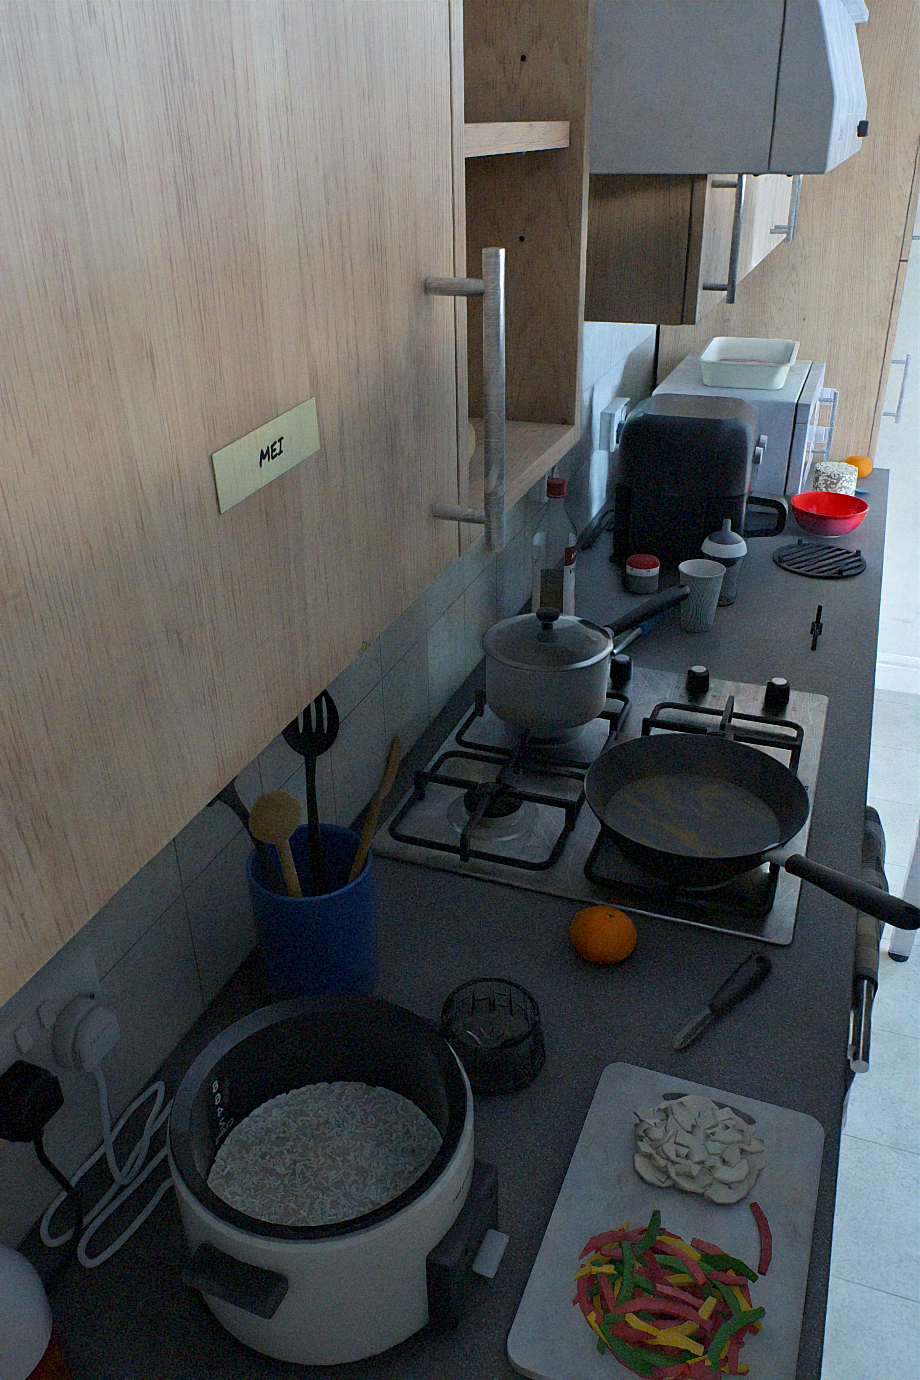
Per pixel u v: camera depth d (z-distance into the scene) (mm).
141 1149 919
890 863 2707
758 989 1085
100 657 363
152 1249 844
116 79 325
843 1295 1717
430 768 1454
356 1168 820
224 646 438
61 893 364
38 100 298
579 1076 991
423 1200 703
